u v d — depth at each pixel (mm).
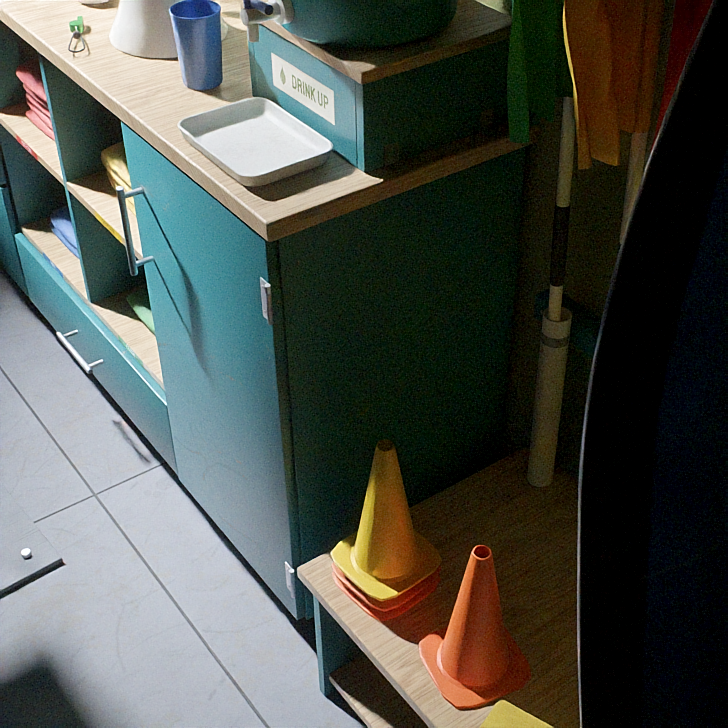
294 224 1500
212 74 1769
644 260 780
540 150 1710
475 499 1896
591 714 1034
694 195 765
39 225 2618
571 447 1935
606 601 947
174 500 2350
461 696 1590
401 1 1486
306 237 1540
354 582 1698
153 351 2248
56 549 2248
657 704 1060
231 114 1693
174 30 1733
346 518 1916
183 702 1971
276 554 1943
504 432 2093
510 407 2044
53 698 1980
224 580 2183
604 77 1304
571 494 1903
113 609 2130
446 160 1606
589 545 911
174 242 1783
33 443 2489
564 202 1581
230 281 1655
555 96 1481
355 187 1543
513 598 1733
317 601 1823
